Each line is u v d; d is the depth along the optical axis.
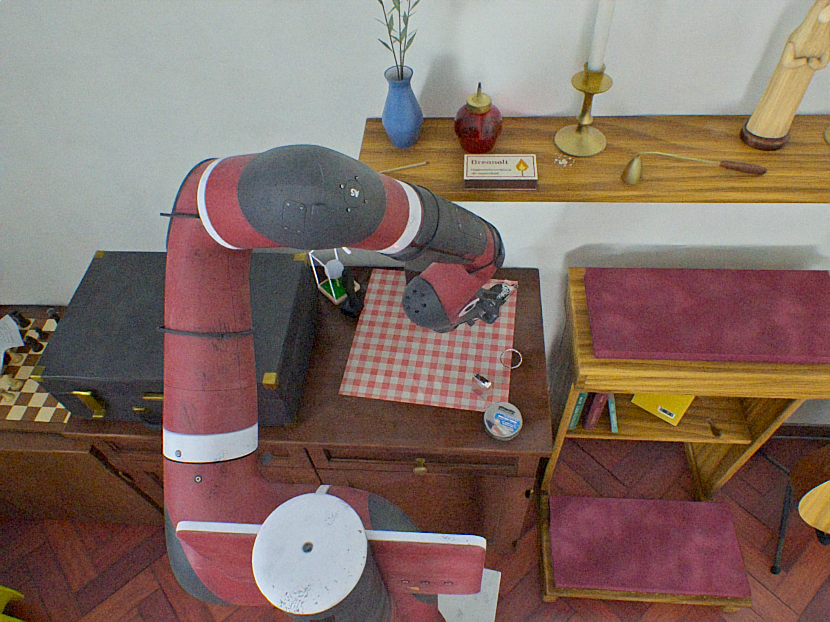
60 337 1.087
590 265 1.339
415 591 0.575
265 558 0.416
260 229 0.596
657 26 0.903
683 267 1.324
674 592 1.515
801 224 1.201
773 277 1.188
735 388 1.167
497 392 1.159
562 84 0.990
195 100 1.062
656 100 1.002
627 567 1.540
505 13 0.903
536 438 1.098
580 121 0.947
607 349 1.106
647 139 0.983
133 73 1.026
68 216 1.323
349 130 1.091
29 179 1.241
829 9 0.792
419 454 1.174
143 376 1.025
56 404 1.391
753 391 1.172
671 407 1.464
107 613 1.696
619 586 1.513
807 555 1.690
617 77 0.974
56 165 1.206
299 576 0.407
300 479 1.301
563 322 1.516
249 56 0.987
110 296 1.141
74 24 0.962
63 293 1.558
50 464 1.421
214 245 0.660
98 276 1.175
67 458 1.383
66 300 1.582
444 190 0.933
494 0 0.889
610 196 0.915
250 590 0.650
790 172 0.916
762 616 1.603
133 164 1.190
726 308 1.149
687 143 0.971
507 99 1.019
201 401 0.656
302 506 0.437
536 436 1.100
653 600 1.533
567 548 1.576
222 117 1.087
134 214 1.304
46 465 1.429
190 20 0.944
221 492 0.664
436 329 1.083
